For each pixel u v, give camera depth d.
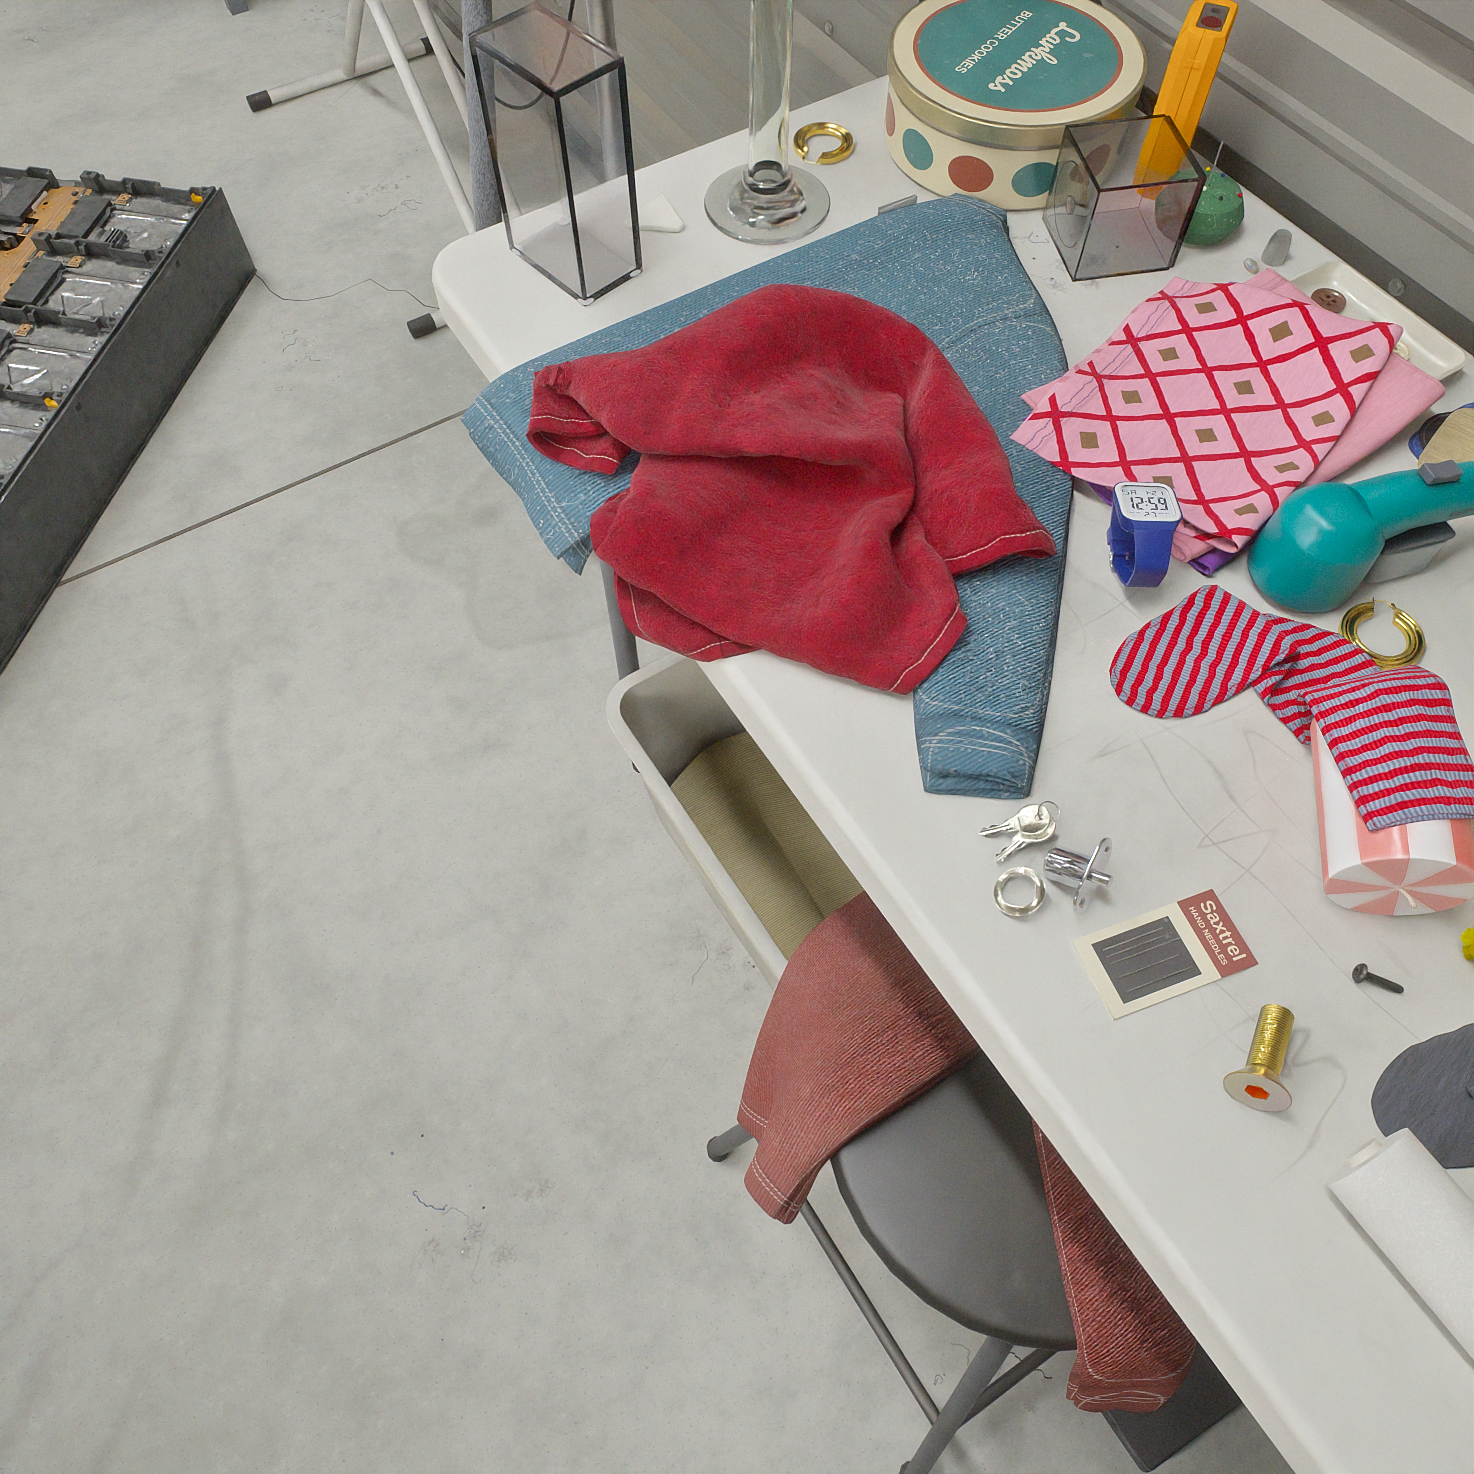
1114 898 0.628
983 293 0.843
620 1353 1.177
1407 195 0.846
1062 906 0.626
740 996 1.361
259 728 1.546
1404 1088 0.575
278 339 1.919
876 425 0.735
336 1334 1.186
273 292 1.977
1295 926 0.620
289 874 1.440
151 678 1.586
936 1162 0.838
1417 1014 0.596
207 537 1.709
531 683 1.580
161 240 1.835
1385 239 0.878
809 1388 1.161
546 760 1.520
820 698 0.692
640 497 0.700
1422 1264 0.507
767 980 1.354
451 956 1.387
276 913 1.415
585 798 1.492
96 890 1.430
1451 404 0.812
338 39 2.357
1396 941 0.615
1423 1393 0.511
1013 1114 0.854
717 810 1.421
